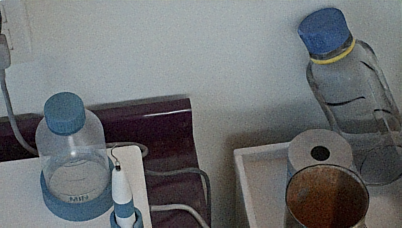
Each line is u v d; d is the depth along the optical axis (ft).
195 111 3.669
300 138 3.385
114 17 3.215
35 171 3.276
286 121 3.804
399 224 3.494
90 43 3.294
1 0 2.882
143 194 3.209
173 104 3.495
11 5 2.905
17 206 3.180
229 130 3.793
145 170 3.390
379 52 3.563
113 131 3.507
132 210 2.901
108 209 3.163
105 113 3.473
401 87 3.748
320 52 3.246
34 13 3.140
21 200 3.196
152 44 3.346
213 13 3.273
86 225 3.126
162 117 3.488
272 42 3.432
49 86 3.431
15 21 2.961
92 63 3.373
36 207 3.176
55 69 3.367
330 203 3.263
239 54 3.455
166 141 3.570
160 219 3.340
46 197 3.116
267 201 3.580
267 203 3.574
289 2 3.285
